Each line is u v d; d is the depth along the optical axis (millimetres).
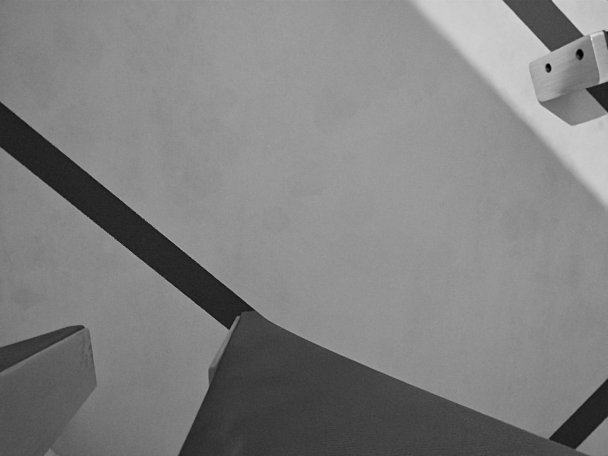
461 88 394
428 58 388
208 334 411
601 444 452
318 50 382
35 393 73
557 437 448
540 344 433
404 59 387
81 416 415
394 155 398
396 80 389
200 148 387
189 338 411
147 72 376
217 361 64
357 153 396
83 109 377
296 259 406
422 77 390
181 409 420
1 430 64
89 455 421
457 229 411
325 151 394
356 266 411
